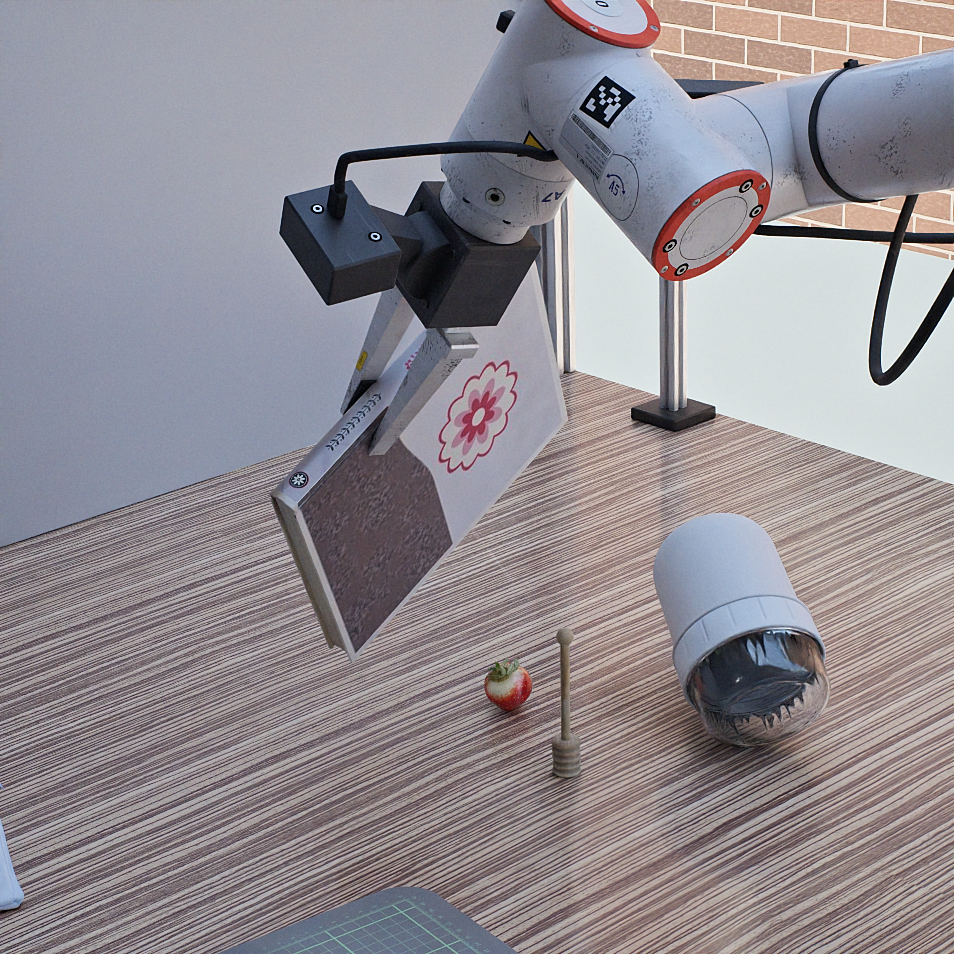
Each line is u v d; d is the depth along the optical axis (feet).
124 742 5.752
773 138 4.471
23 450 6.886
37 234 6.739
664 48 21.227
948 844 5.188
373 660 6.137
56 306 6.842
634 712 5.820
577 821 5.330
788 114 4.513
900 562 6.623
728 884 5.060
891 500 7.052
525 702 5.888
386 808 5.411
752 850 5.189
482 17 7.683
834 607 6.357
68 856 5.253
